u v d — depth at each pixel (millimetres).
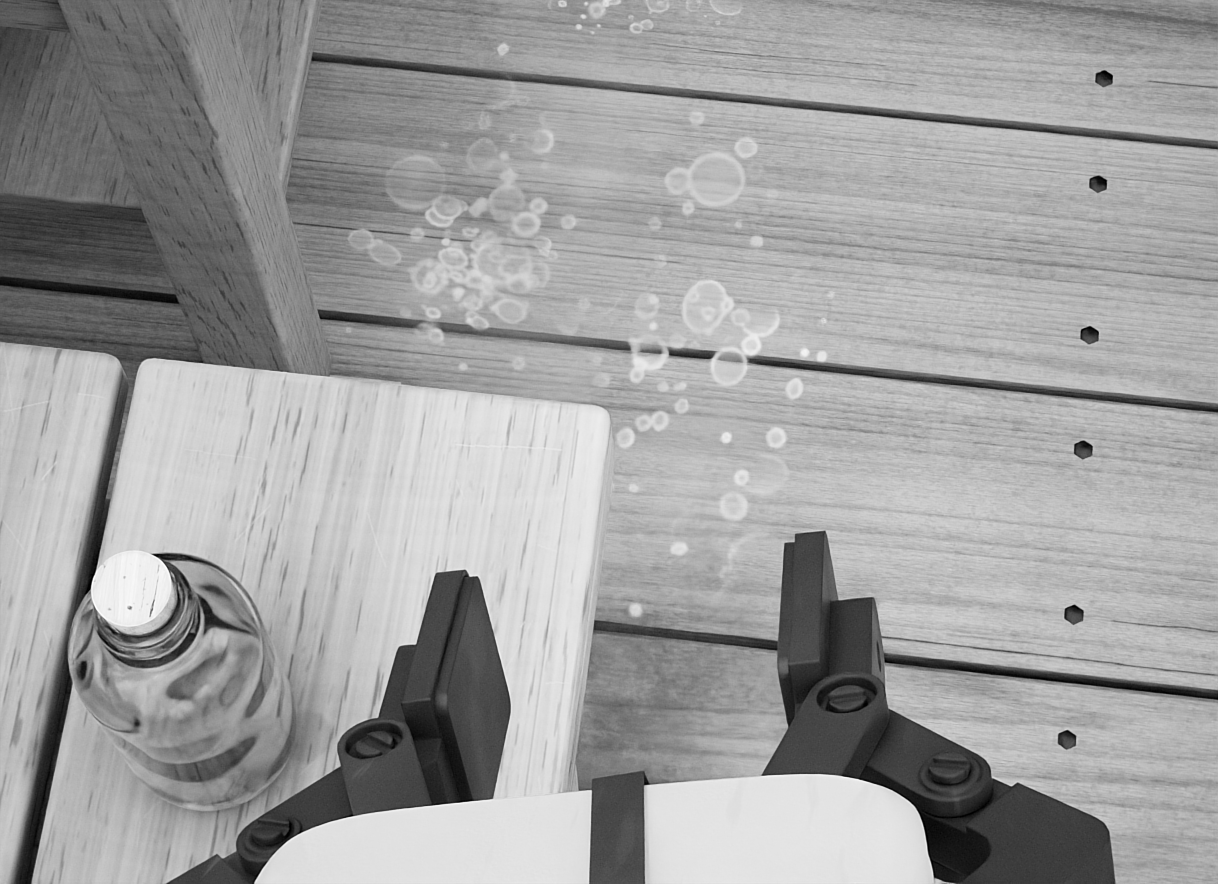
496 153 1314
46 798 596
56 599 596
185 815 576
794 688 405
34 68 1168
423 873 365
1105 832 369
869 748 390
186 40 906
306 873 372
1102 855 367
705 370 1266
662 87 1331
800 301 1279
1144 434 1249
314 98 1329
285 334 1142
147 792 578
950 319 1274
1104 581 1221
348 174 1312
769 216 1298
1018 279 1281
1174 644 1208
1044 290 1279
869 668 411
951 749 389
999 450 1247
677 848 358
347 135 1320
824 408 1257
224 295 1105
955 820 380
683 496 1241
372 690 586
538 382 1266
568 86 1330
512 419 610
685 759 1192
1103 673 1205
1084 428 1250
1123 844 1172
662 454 1250
